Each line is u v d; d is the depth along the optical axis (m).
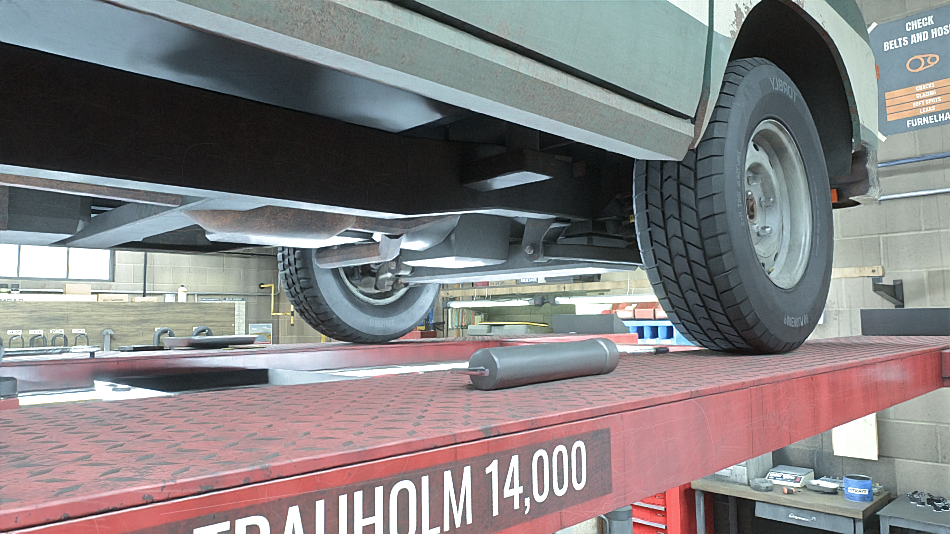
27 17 0.955
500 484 0.610
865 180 2.271
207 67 1.152
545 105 1.014
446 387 0.944
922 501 3.363
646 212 1.504
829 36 1.735
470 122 1.800
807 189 1.793
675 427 0.837
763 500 3.622
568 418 0.687
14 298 4.511
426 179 1.381
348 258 1.839
